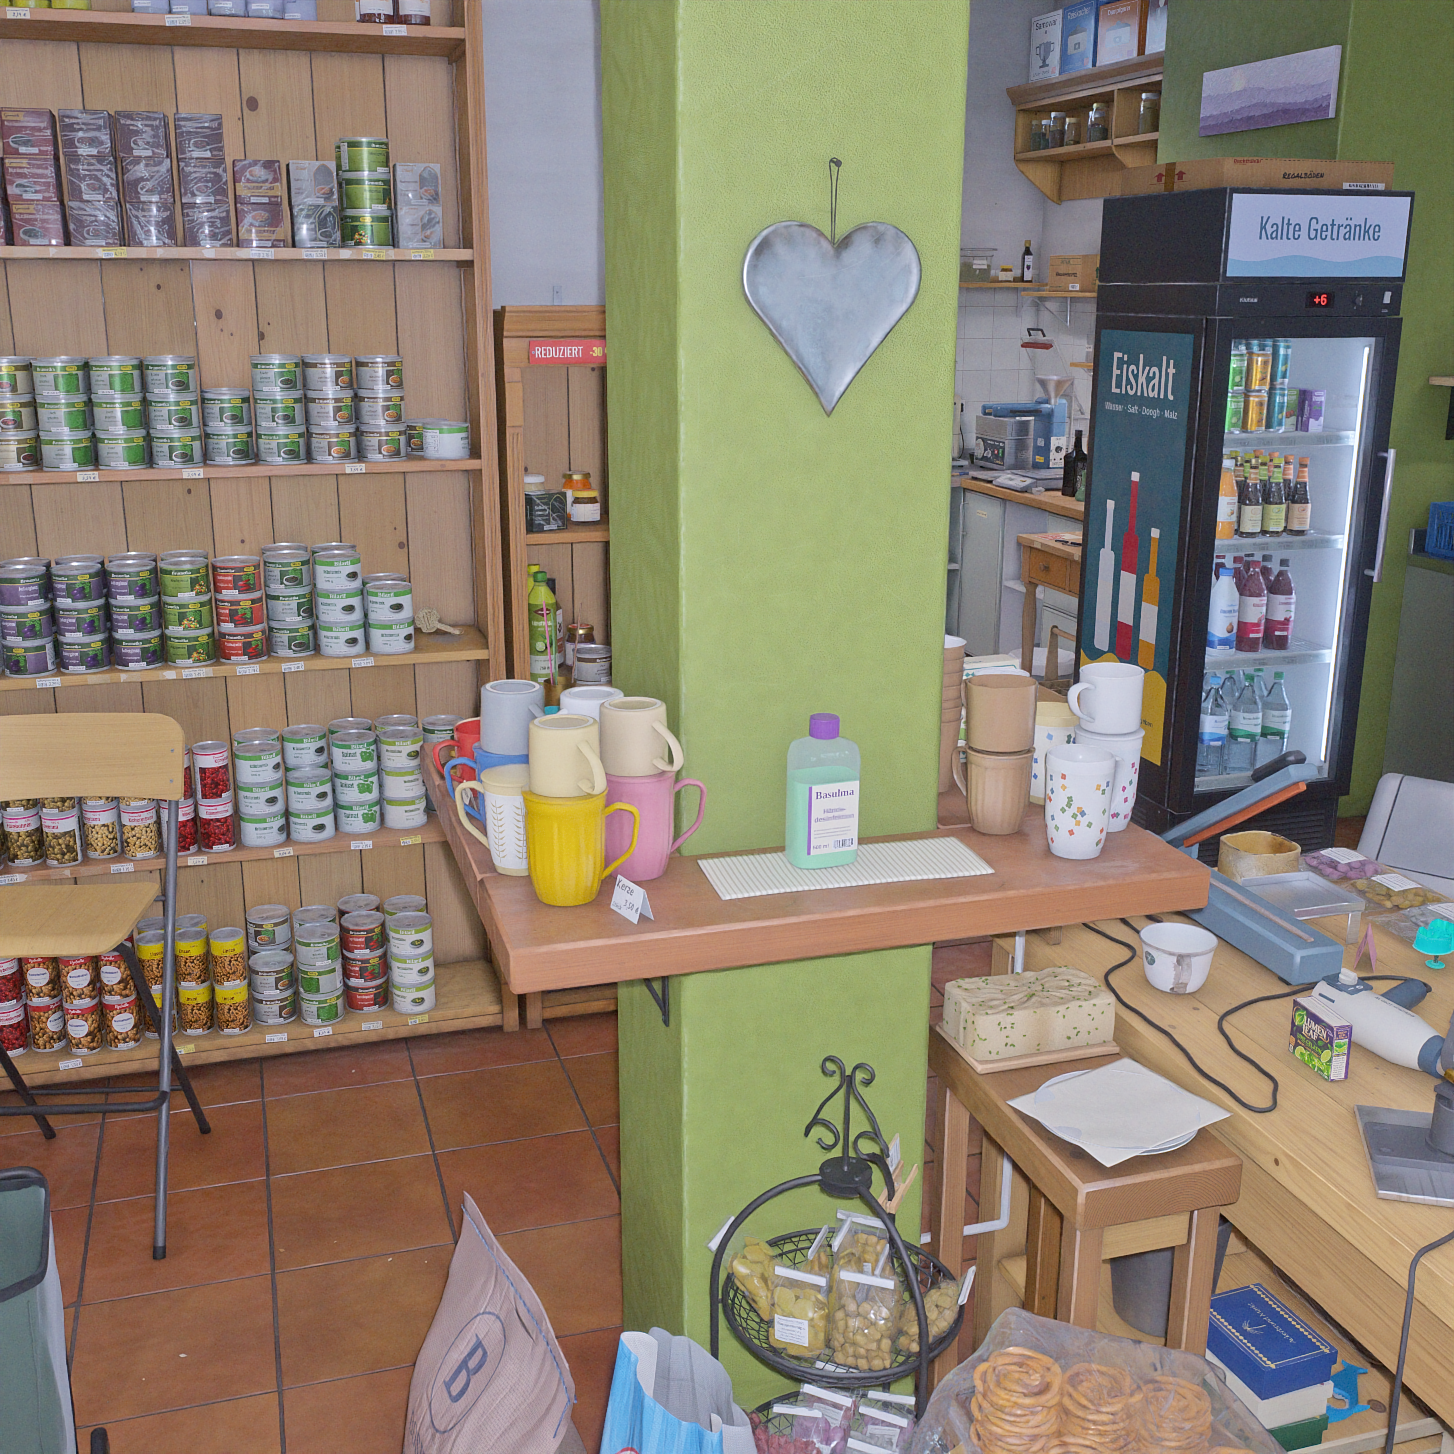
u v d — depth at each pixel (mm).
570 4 3567
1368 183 4425
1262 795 2221
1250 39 5069
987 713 1881
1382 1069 1943
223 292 3498
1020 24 7352
